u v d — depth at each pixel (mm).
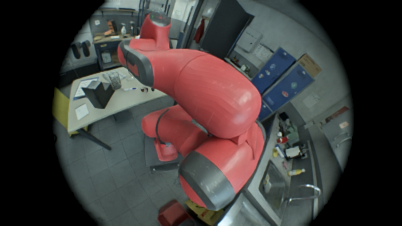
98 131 912
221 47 1680
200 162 106
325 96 880
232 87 89
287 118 1459
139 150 1085
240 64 1904
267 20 1066
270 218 413
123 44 156
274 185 726
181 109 399
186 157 126
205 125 115
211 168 98
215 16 973
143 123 310
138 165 976
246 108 86
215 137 149
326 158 497
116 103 608
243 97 86
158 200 837
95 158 733
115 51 1389
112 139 973
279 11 829
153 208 755
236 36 1592
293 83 1005
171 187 995
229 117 90
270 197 634
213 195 82
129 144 1061
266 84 1243
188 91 107
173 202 770
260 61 1565
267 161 722
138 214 640
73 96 414
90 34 735
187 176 98
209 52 1627
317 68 705
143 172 957
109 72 695
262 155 758
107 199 569
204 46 1422
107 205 529
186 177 98
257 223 413
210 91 94
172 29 3870
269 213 423
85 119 417
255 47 1501
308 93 1109
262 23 1159
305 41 811
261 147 149
